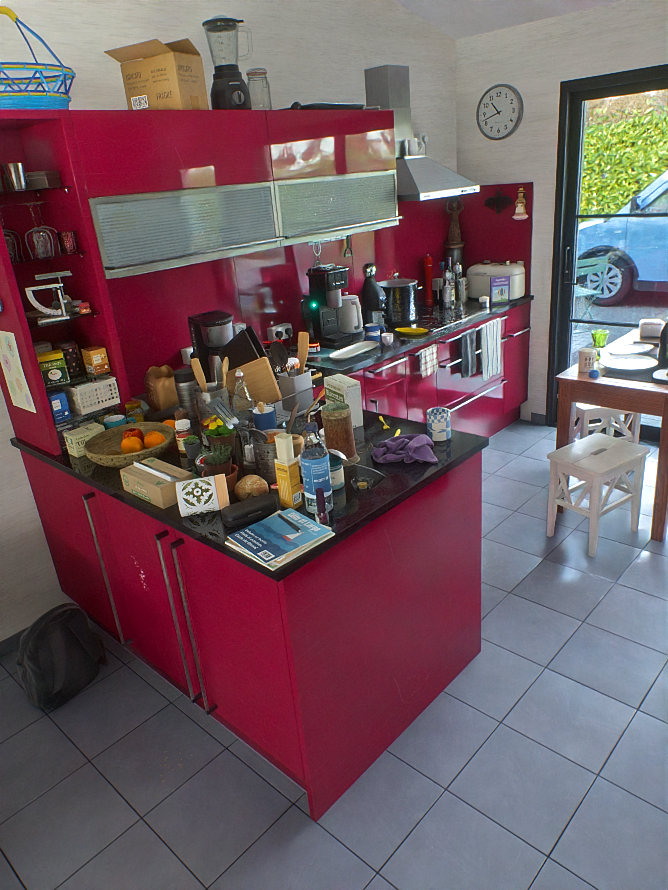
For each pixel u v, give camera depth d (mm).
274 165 2835
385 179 3385
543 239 4180
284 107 3259
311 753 1836
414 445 2033
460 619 2348
